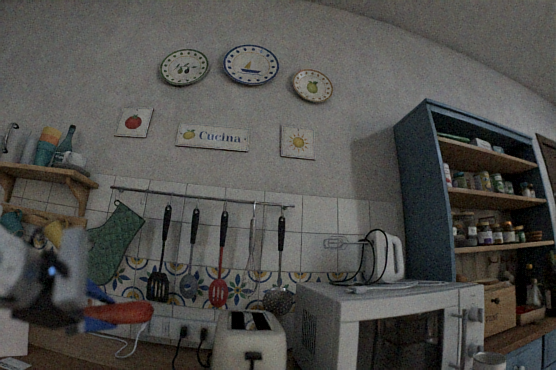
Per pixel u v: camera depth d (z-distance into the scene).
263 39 1.188
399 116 1.164
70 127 0.812
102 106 0.932
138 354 0.572
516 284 0.943
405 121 1.011
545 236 0.852
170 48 1.084
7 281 0.150
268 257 0.839
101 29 1.074
